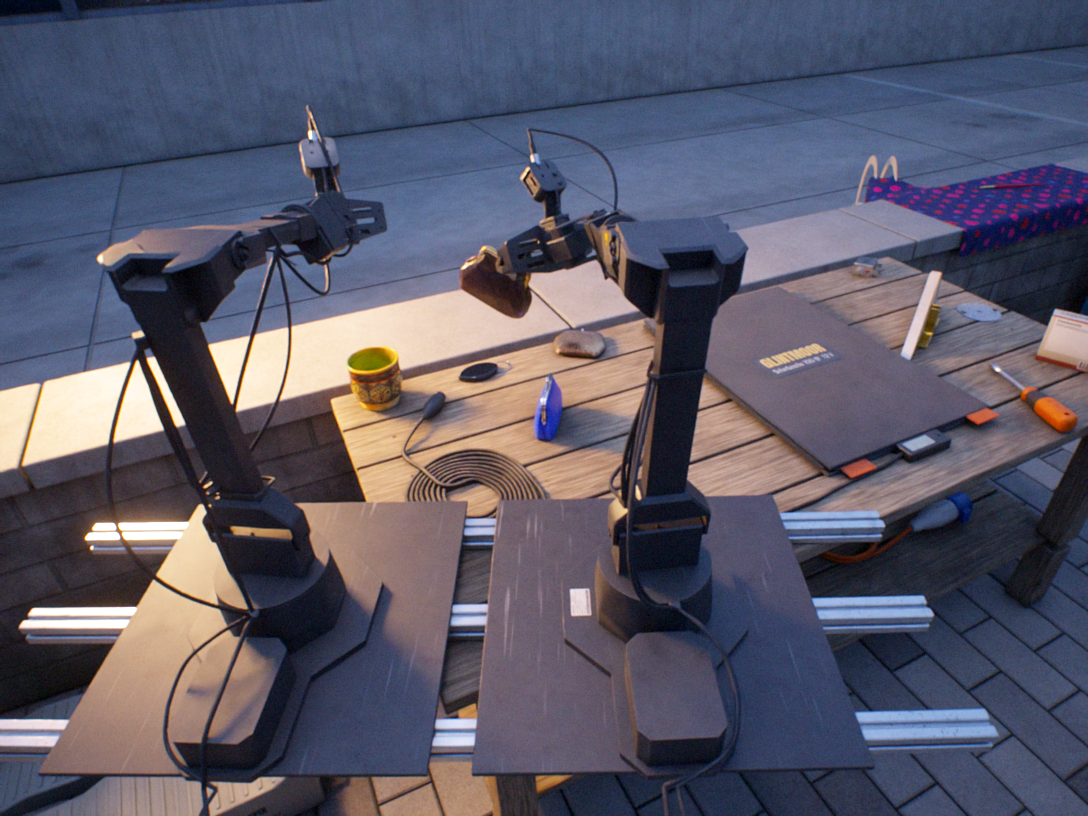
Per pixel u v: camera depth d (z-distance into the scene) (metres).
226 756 0.634
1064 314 1.244
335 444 1.380
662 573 0.739
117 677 0.742
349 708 0.707
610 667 0.729
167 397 1.277
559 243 0.883
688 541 0.725
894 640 1.446
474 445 1.125
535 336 1.436
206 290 0.563
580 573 0.837
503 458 1.086
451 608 0.810
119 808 1.125
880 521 0.915
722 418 1.168
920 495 0.999
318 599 0.748
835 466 1.029
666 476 0.665
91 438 1.176
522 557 0.872
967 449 1.082
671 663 0.680
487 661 0.749
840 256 1.733
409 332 1.460
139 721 0.699
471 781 1.230
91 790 1.175
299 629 0.744
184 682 0.735
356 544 0.898
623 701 0.696
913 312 1.466
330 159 0.932
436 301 1.579
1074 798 1.170
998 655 1.409
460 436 1.146
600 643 0.754
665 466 0.656
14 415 1.241
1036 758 1.230
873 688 1.357
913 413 1.132
